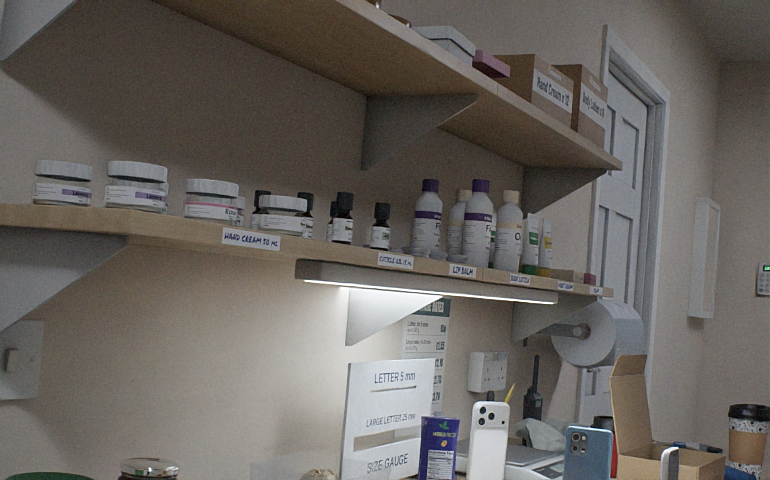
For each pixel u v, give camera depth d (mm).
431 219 1691
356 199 1648
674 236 3933
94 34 1103
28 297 928
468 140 2028
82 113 1093
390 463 1596
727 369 4571
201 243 926
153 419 1223
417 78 1485
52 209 884
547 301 1888
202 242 926
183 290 1264
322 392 1580
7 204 915
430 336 1926
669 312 3920
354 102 1626
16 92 1009
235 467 1380
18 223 904
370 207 1692
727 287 4608
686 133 4056
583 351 2379
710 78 4502
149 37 1183
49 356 1066
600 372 3258
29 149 1028
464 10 2001
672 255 3917
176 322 1254
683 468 1610
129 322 1177
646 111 3652
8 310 940
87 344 1117
